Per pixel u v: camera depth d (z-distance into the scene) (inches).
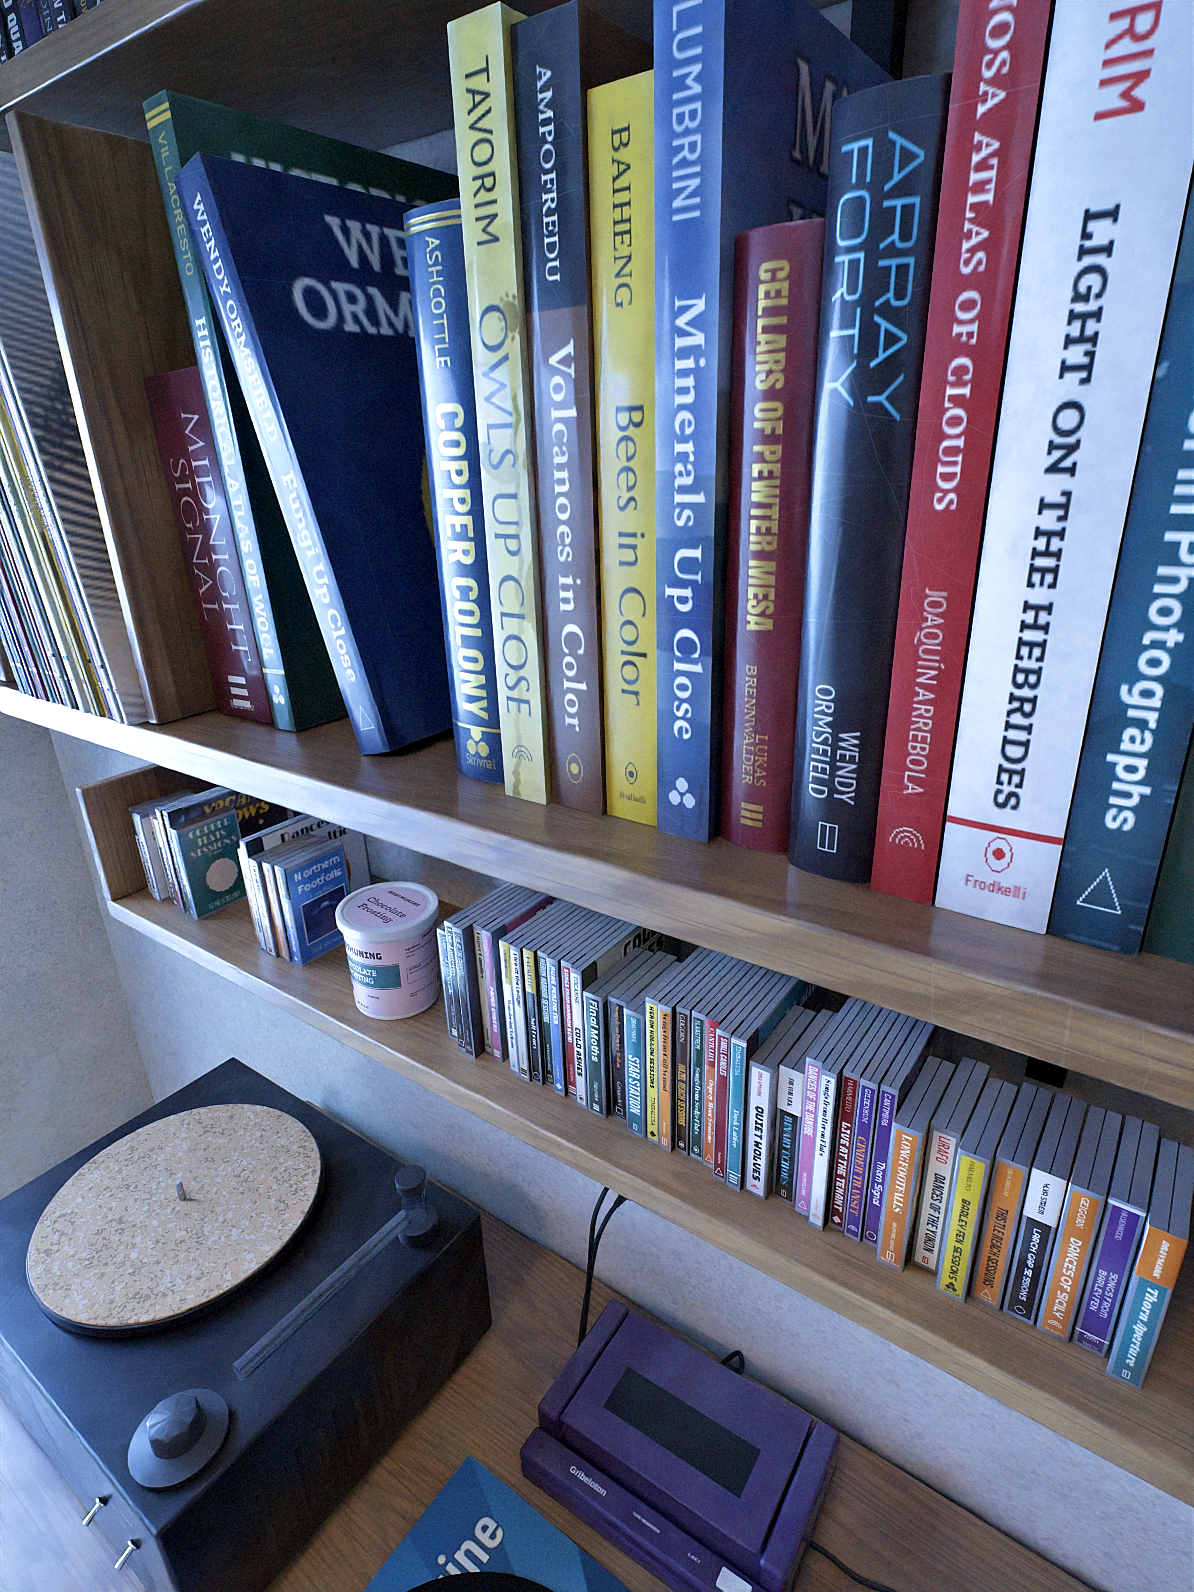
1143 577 9.21
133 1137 38.36
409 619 18.39
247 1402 28.22
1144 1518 27.48
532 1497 31.85
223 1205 34.72
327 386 17.19
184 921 37.37
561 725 14.87
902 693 11.08
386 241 18.60
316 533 16.90
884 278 9.71
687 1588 28.29
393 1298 31.55
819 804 12.34
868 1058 20.43
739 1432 31.05
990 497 9.80
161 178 16.53
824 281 10.22
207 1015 58.14
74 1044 63.80
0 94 23.10
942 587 10.38
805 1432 31.01
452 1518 31.18
